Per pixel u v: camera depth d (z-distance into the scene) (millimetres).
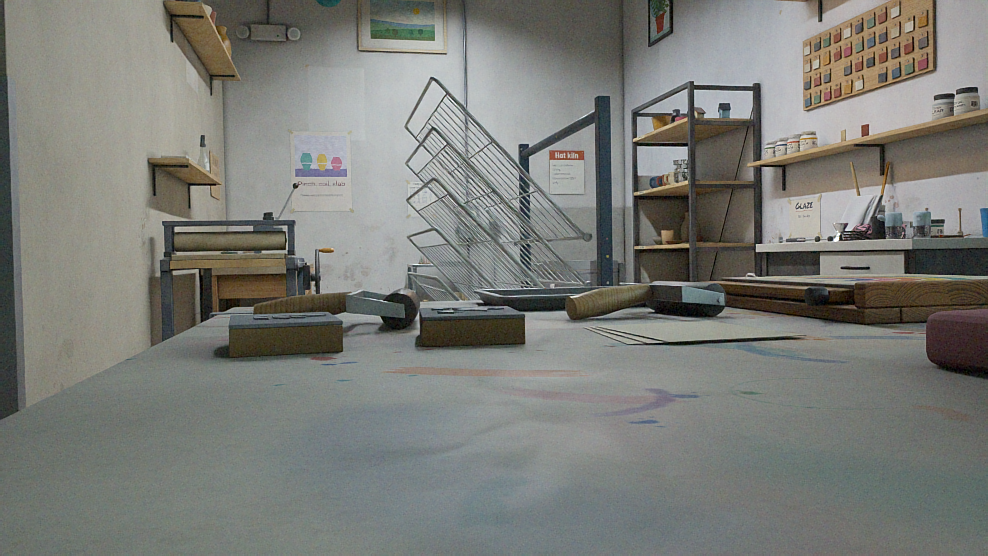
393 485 225
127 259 3136
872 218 2915
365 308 706
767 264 3481
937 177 3282
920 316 691
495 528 188
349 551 175
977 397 341
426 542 179
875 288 683
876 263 2756
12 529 194
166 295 3487
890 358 469
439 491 218
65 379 2381
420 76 6396
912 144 3418
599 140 1524
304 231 6236
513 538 181
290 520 196
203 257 3503
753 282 933
